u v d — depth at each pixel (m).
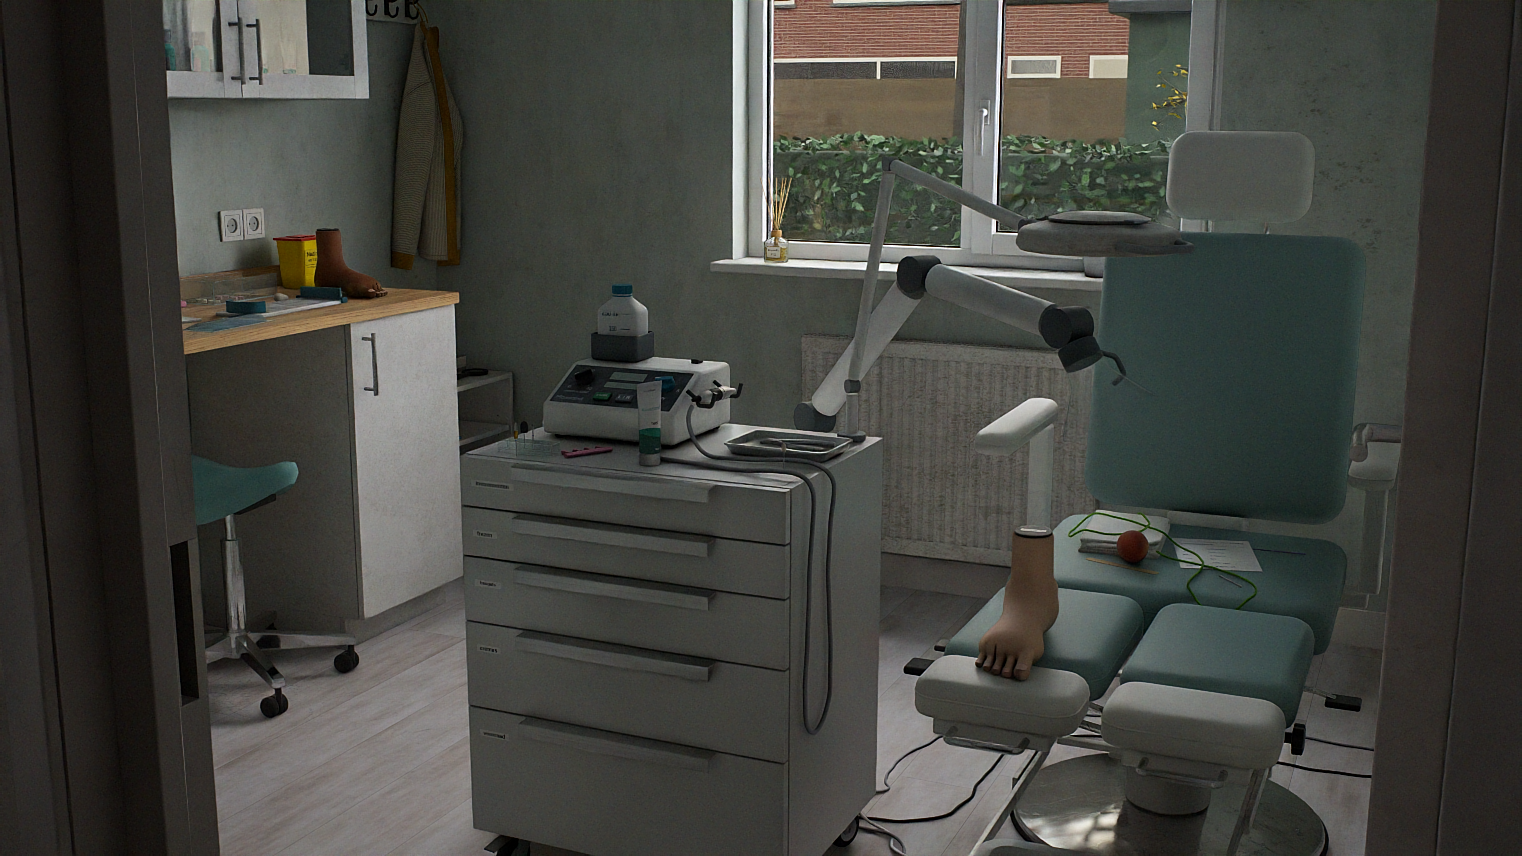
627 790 2.677
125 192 1.145
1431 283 0.856
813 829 2.687
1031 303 2.659
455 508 4.359
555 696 2.705
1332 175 3.946
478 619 2.744
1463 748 0.817
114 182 1.137
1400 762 0.908
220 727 3.552
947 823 3.086
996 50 4.326
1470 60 0.829
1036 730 2.264
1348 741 3.488
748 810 2.584
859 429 4.499
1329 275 3.194
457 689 3.797
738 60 4.601
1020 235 2.136
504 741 2.768
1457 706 0.814
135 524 1.188
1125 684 2.314
